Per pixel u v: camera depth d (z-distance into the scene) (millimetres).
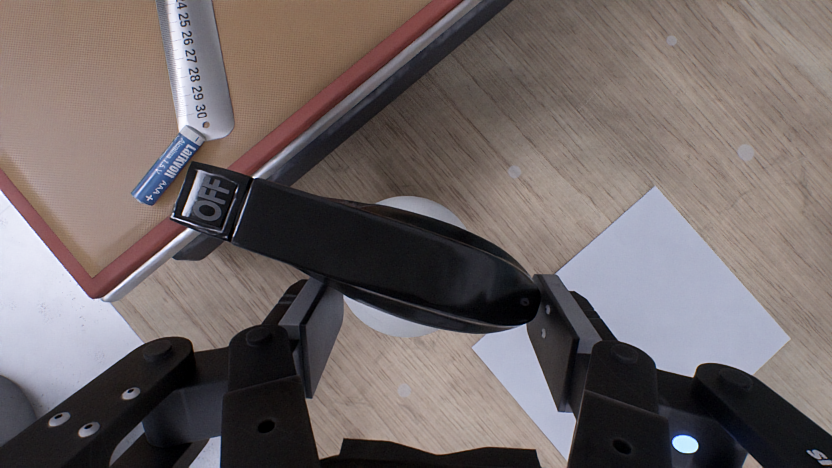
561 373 94
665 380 81
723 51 340
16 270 358
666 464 51
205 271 311
